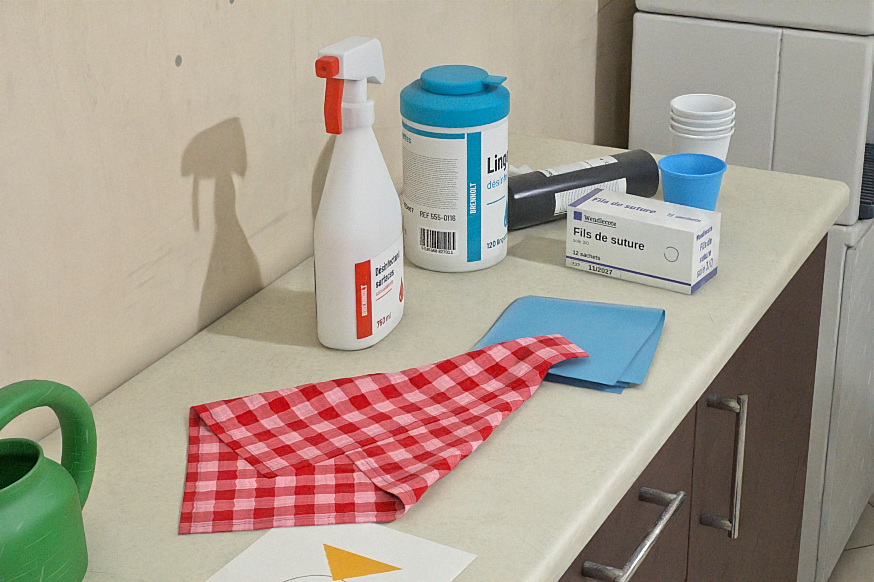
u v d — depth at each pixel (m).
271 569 1.183
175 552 1.206
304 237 1.704
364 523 1.238
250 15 1.542
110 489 1.289
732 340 1.545
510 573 1.177
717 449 1.643
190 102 1.479
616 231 1.635
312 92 1.668
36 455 1.151
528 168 1.922
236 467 1.315
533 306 1.572
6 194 1.279
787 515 1.996
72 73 1.325
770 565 1.958
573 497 1.271
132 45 1.389
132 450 1.345
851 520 2.607
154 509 1.261
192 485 1.290
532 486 1.287
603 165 1.801
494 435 1.362
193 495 1.277
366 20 1.743
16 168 1.284
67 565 1.139
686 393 1.440
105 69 1.362
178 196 1.488
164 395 1.432
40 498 1.118
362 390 1.414
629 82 2.508
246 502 1.266
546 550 1.205
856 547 2.640
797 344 1.885
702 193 1.696
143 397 1.429
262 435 1.360
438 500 1.269
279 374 1.467
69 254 1.361
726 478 1.696
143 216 1.445
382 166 1.490
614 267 1.650
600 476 1.300
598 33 2.356
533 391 1.421
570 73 2.286
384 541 1.215
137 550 1.209
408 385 1.430
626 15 2.446
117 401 1.423
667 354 1.496
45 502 1.120
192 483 1.293
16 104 1.271
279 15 1.588
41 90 1.295
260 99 1.583
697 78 2.278
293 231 1.682
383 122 1.816
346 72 1.413
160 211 1.467
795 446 1.969
